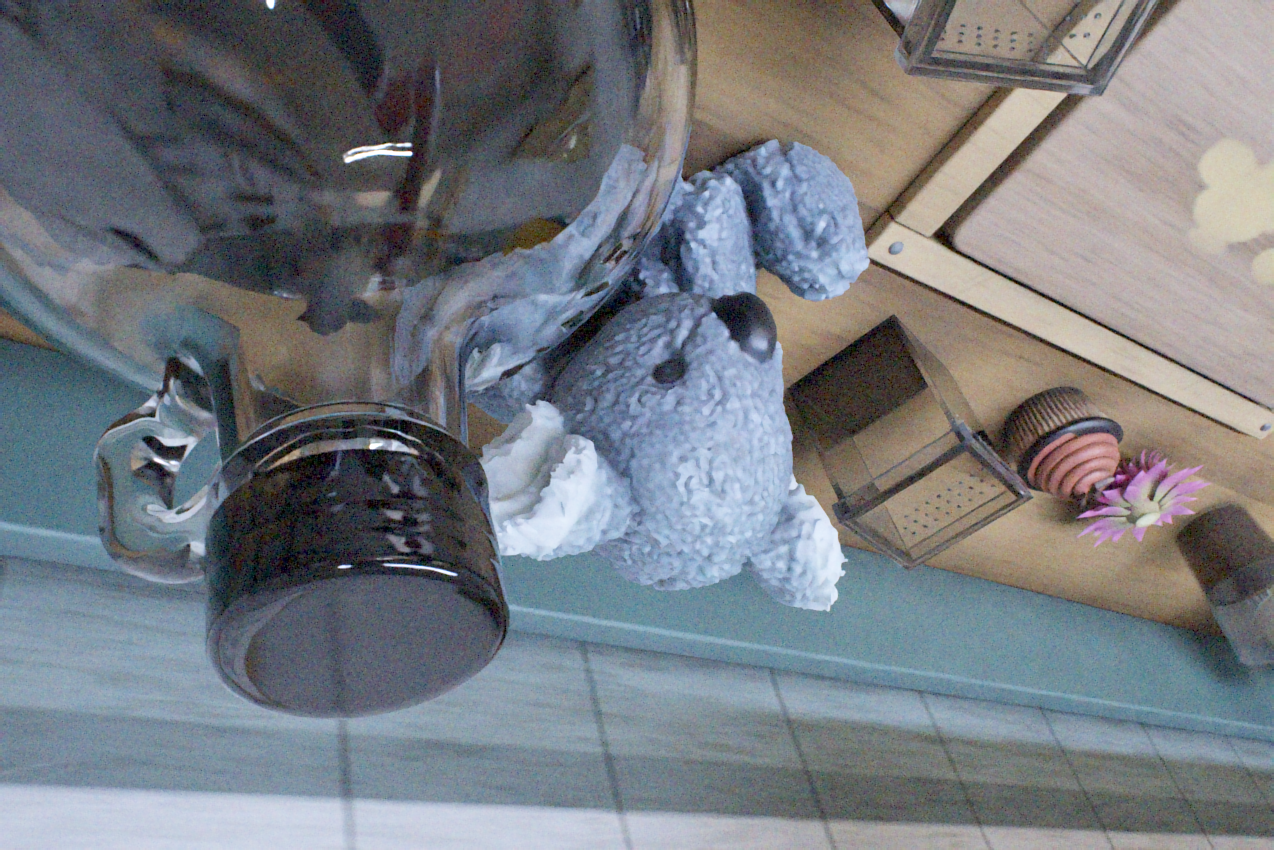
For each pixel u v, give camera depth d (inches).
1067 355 25.19
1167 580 35.71
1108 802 30.08
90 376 18.40
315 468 5.44
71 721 15.45
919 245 20.79
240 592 5.16
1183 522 32.86
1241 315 24.54
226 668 5.45
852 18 17.21
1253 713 37.42
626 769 20.82
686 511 13.94
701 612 23.69
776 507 14.87
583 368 15.18
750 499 14.37
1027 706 31.00
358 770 17.54
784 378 23.44
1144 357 25.28
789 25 17.04
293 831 16.25
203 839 15.42
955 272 21.60
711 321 14.56
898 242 20.58
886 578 29.21
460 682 6.10
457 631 5.69
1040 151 19.42
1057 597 34.63
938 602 29.97
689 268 17.44
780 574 15.31
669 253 17.65
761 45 17.19
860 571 28.67
